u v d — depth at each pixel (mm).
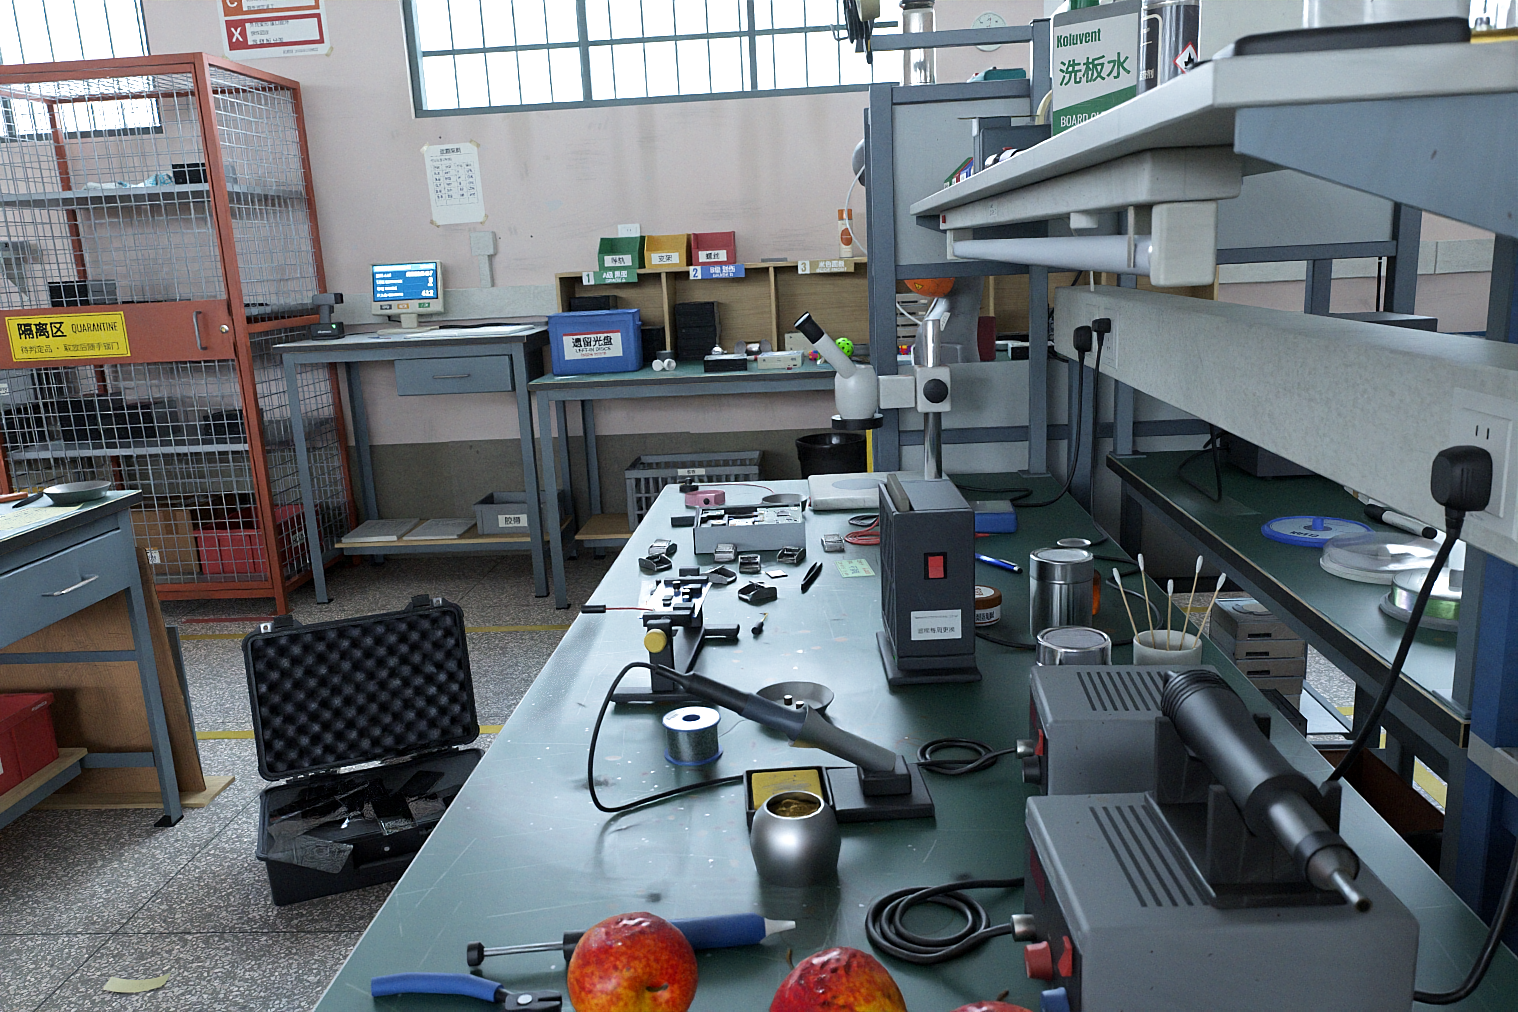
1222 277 4332
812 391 4572
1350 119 444
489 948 748
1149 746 854
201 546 4229
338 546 4373
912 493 1217
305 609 4172
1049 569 1269
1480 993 674
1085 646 1023
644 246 4305
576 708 1169
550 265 4521
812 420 4598
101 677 2623
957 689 1168
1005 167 964
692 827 915
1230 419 1218
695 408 4616
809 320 1967
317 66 4402
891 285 2184
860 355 4168
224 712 3228
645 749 1064
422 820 2285
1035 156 825
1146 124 538
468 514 4771
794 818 818
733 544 1711
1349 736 2404
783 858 814
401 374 3998
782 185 4397
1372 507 1624
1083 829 685
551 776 1018
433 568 4646
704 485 2237
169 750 2566
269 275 4598
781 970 729
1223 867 604
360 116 4435
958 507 1143
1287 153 448
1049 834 681
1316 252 2125
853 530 1837
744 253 4464
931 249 2186
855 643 1317
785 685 1165
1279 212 2133
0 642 2046
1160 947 586
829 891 815
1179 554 2292
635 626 1417
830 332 4445
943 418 2259
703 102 4345
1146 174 660
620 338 3980
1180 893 614
